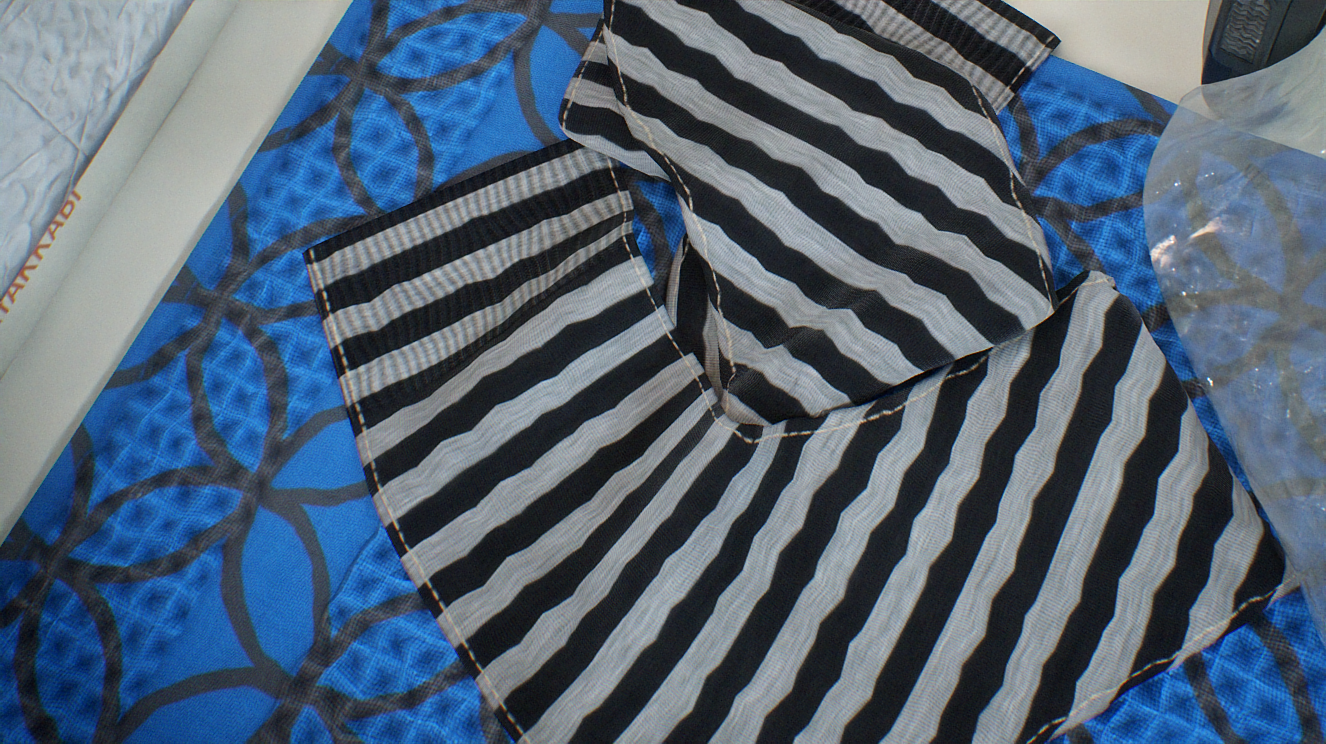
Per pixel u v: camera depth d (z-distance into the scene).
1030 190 0.395
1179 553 0.345
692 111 0.398
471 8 0.428
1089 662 0.341
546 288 0.382
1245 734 0.339
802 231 0.382
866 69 0.398
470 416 0.370
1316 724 0.339
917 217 0.382
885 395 0.375
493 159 0.409
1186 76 0.409
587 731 0.346
